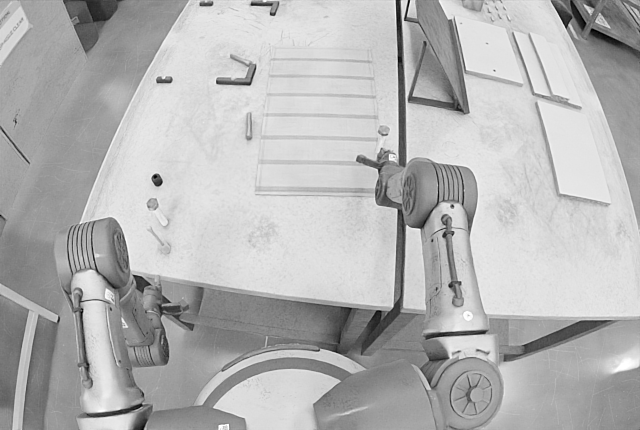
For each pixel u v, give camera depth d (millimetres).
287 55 1077
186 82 1026
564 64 1150
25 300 1259
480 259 827
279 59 1068
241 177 893
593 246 852
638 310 774
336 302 782
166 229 828
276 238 831
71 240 374
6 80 1522
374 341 1234
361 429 319
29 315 1310
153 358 541
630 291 798
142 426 345
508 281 806
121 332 388
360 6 1216
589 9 2683
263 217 851
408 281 800
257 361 387
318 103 996
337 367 383
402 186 567
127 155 912
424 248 463
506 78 1074
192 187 877
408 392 339
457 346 367
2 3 1276
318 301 790
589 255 840
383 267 812
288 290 783
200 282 781
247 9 1190
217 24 1150
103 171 889
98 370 331
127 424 314
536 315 772
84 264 373
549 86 1068
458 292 387
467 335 372
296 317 1415
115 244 398
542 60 1117
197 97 1000
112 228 403
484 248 839
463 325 374
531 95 1073
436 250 432
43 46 1774
